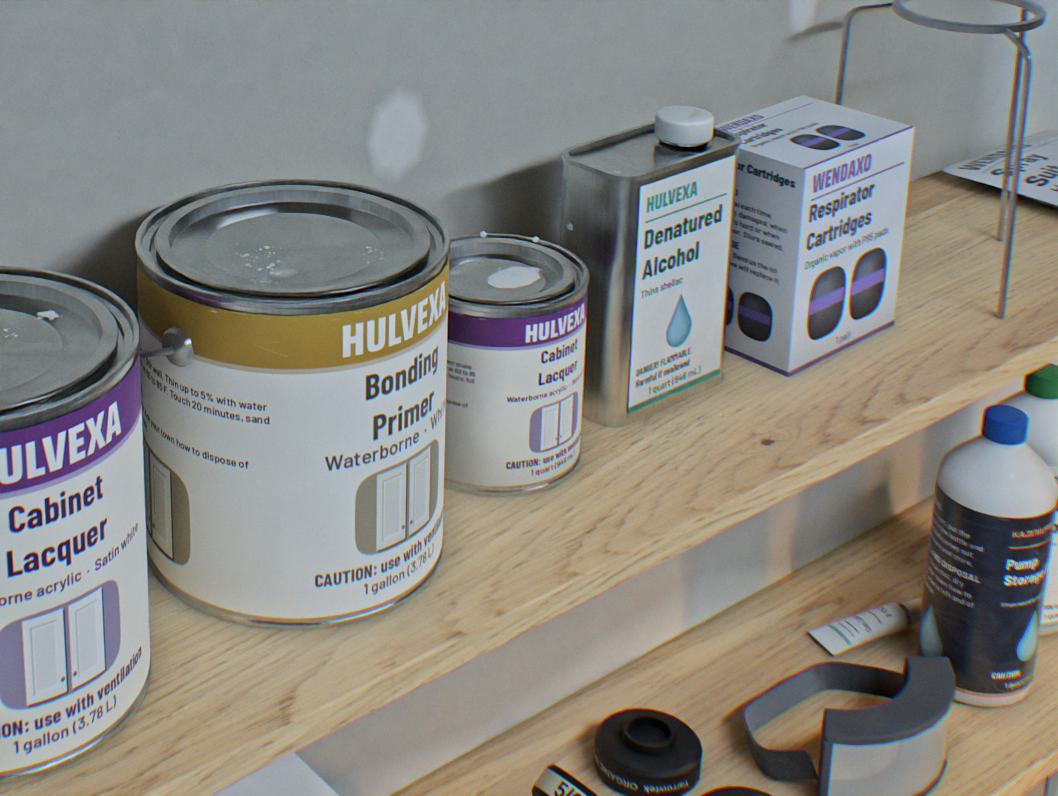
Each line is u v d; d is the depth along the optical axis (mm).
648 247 1126
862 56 1465
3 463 796
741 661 1468
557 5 1232
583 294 1071
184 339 924
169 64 1045
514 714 1394
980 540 1367
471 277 1098
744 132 1238
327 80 1122
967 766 1345
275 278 943
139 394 868
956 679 1408
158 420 964
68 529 823
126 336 874
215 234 998
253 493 933
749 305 1229
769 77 1396
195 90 1061
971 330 1278
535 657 1394
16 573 814
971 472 1371
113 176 1040
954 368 1224
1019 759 1351
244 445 926
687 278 1158
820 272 1211
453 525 1048
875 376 1215
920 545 1624
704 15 1330
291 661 929
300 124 1117
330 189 1040
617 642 1454
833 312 1233
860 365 1230
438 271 944
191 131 1067
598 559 1013
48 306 914
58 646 836
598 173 1115
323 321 902
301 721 887
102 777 847
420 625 957
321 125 1128
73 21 998
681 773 1309
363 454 931
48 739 846
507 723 1391
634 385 1152
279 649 939
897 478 1661
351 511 939
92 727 862
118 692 873
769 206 1199
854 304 1249
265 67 1089
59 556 823
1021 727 1386
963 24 1270
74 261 1038
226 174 1091
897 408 1173
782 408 1175
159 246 965
